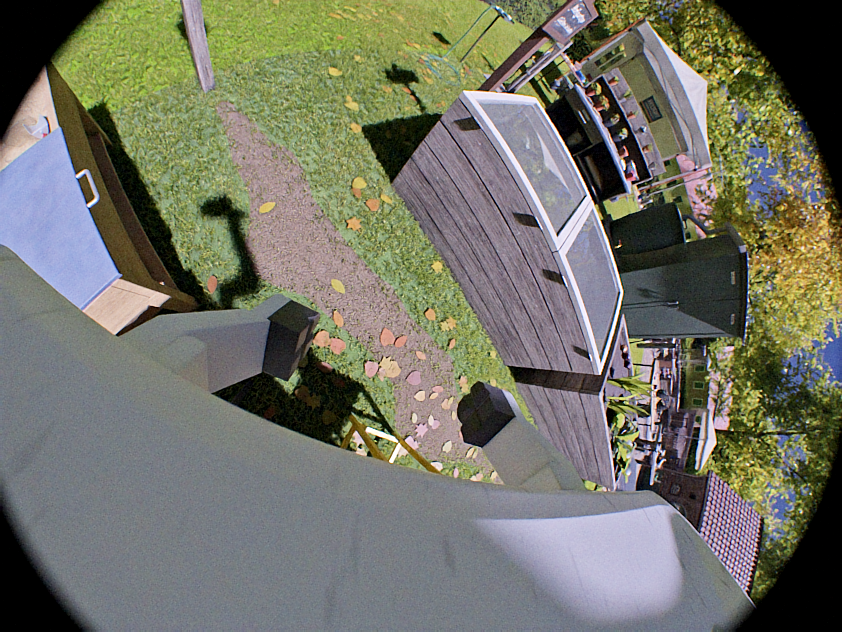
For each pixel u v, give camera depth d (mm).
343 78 1186
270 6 855
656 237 1856
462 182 987
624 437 1434
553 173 977
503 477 64
